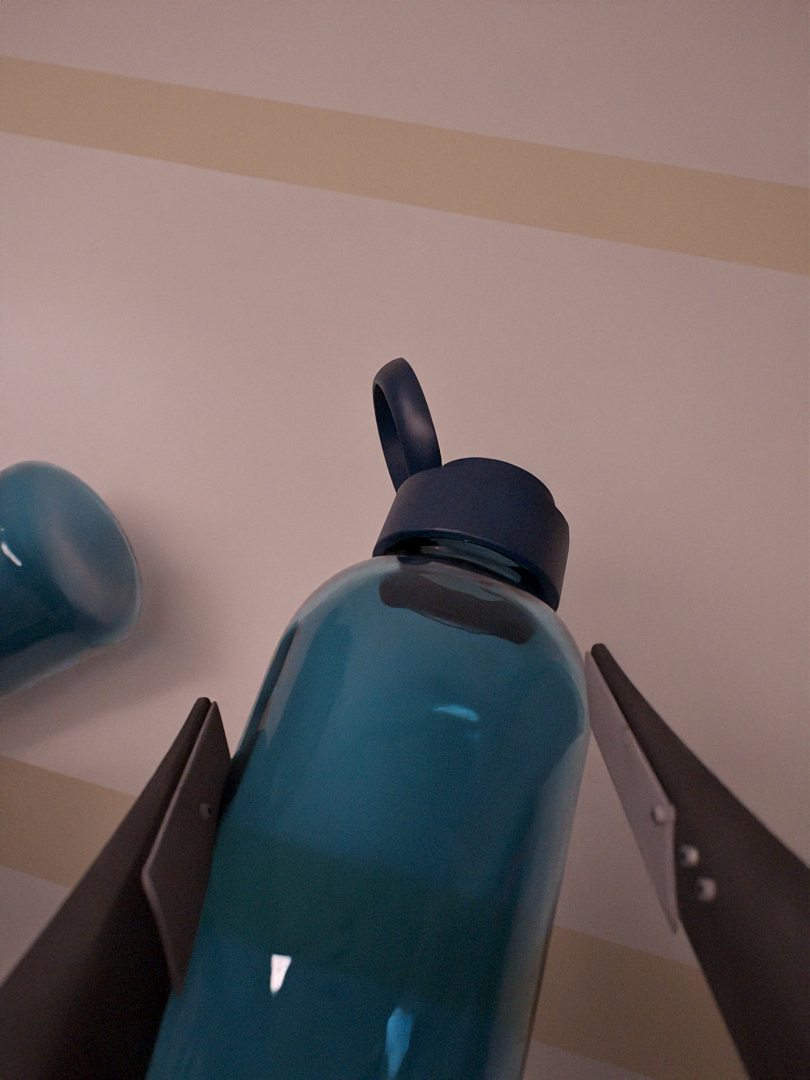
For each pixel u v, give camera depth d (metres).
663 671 0.333
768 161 0.372
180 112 0.407
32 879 0.341
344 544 0.356
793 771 0.321
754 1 0.388
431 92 0.395
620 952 0.314
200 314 0.384
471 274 0.375
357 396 0.369
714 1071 0.303
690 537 0.342
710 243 0.366
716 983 0.113
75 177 0.405
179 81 0.410
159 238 0.394
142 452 0.374
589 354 0.362
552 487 0.352
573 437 0.355
